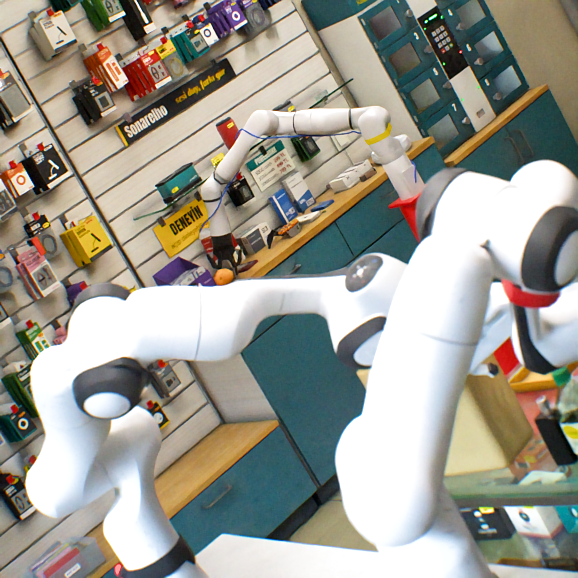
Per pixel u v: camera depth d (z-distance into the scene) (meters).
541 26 6.761
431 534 1.626
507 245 1.582
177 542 2.323
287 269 5.079
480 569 1.619
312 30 5.867
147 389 4.952
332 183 5.546
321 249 5.190
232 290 2.058
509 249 1.581
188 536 4.613
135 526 2.280
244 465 4.804
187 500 4.636
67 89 5.090
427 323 1.545
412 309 1.555
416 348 1.551
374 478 1.514
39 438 4.743
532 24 6.723
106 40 5.221
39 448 4.735
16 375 4.607
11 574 4.572
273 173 5.569
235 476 4.773
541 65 6.703
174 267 5.166
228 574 2.447
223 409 5.183
